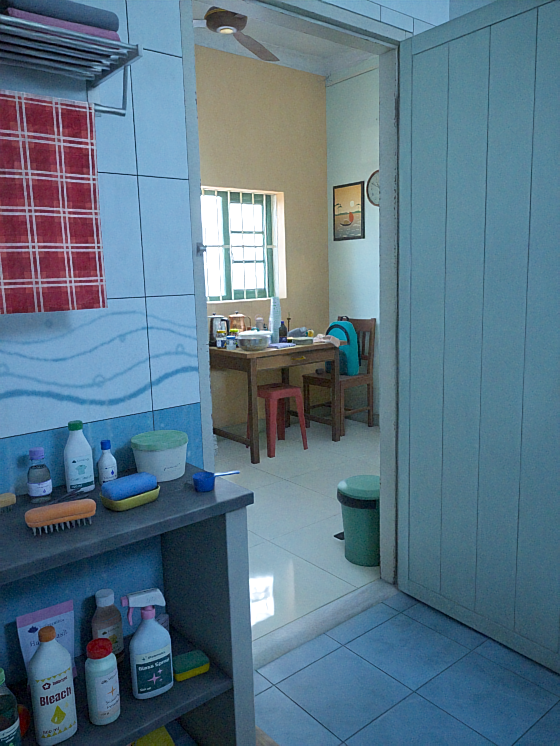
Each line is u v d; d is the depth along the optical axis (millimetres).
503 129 1763
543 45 1640
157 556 1644
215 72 4208
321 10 1799
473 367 1946
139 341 1540
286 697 1789
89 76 1358
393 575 2386
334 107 4809
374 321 4731
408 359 2157
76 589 1506
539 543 1834
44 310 1212
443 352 2035
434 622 2146
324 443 4424
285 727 1671
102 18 1198
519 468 1857
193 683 1415
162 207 1540
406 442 2214
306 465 3932
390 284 2211
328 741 1617
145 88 1476
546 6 1621
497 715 1693
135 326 1528
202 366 1672
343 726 1668
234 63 4297
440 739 1612
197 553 1486
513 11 1691
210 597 1462
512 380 1839
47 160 1188
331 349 4319
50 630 1229
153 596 1355
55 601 1474
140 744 1606
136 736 1278
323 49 4503
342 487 2581
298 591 2382
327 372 4864
